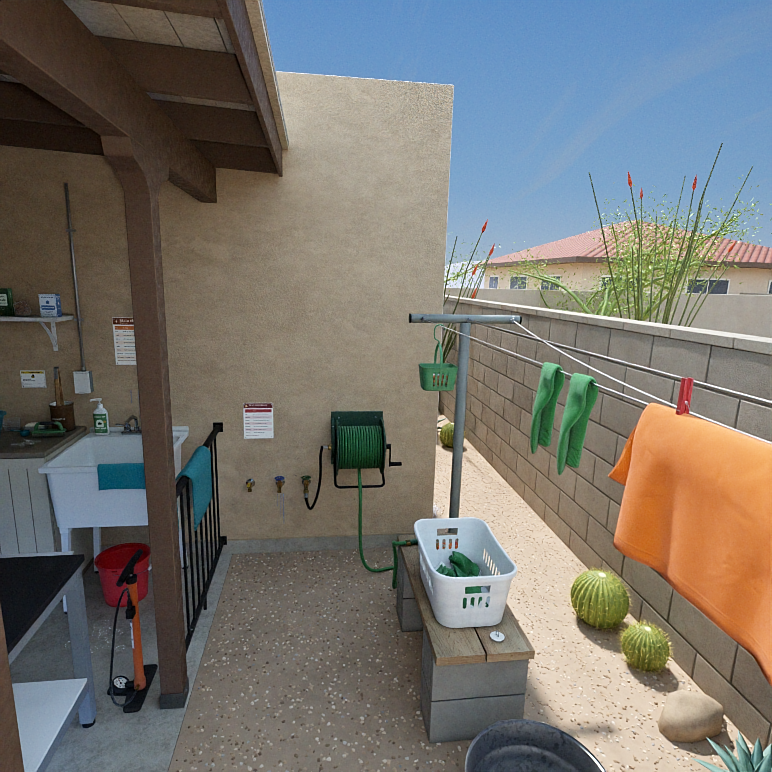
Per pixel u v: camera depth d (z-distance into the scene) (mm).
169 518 2029
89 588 3021
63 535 2701
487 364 5325
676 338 2534
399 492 3506
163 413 1942
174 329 3097
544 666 2503
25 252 2907
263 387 3238
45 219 2886
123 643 2580
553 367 1221
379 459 3089
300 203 3041
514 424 4606
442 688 2017
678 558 774
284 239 3071
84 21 1570
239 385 3216
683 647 2496
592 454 3312
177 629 2132
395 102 2994
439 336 3316
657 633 2481
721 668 2263
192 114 2278
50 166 2835
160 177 1894
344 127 2986
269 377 3230
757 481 639
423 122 3036
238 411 3249
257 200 3007
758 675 2073
